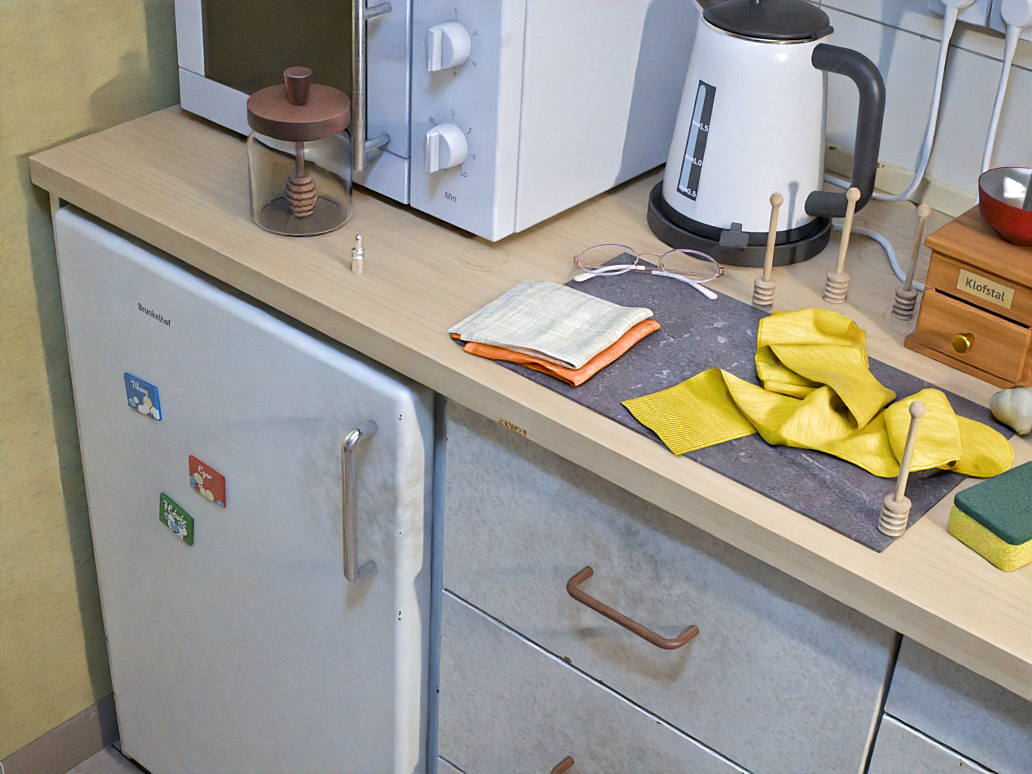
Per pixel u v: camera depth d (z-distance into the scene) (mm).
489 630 1493
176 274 1565
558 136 1495
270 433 1562
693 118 1473
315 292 1434
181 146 1684
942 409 1260
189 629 1849
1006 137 1542
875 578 1128
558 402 1300
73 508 1964
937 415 1257
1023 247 1322
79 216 1656
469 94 1431
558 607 1410
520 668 1485
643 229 1560
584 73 1484
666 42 1564
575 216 1578
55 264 1782
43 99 1674
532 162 1481
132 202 1572
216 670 1847
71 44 1670
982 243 1325
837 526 1171
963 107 1560
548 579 1403
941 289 1348
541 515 1373
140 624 1931
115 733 2193
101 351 1718
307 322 1445
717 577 1260
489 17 1375
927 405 1263
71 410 1894
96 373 1746
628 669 1381
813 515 1181
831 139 1682
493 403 1319
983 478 1234
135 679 2007
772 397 1291
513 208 1491
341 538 1555
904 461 1131
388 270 1472
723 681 1306
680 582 1291
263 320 1497
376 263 1483
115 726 2187
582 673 1429
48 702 2074
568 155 1520
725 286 1471
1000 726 1132
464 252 1507
